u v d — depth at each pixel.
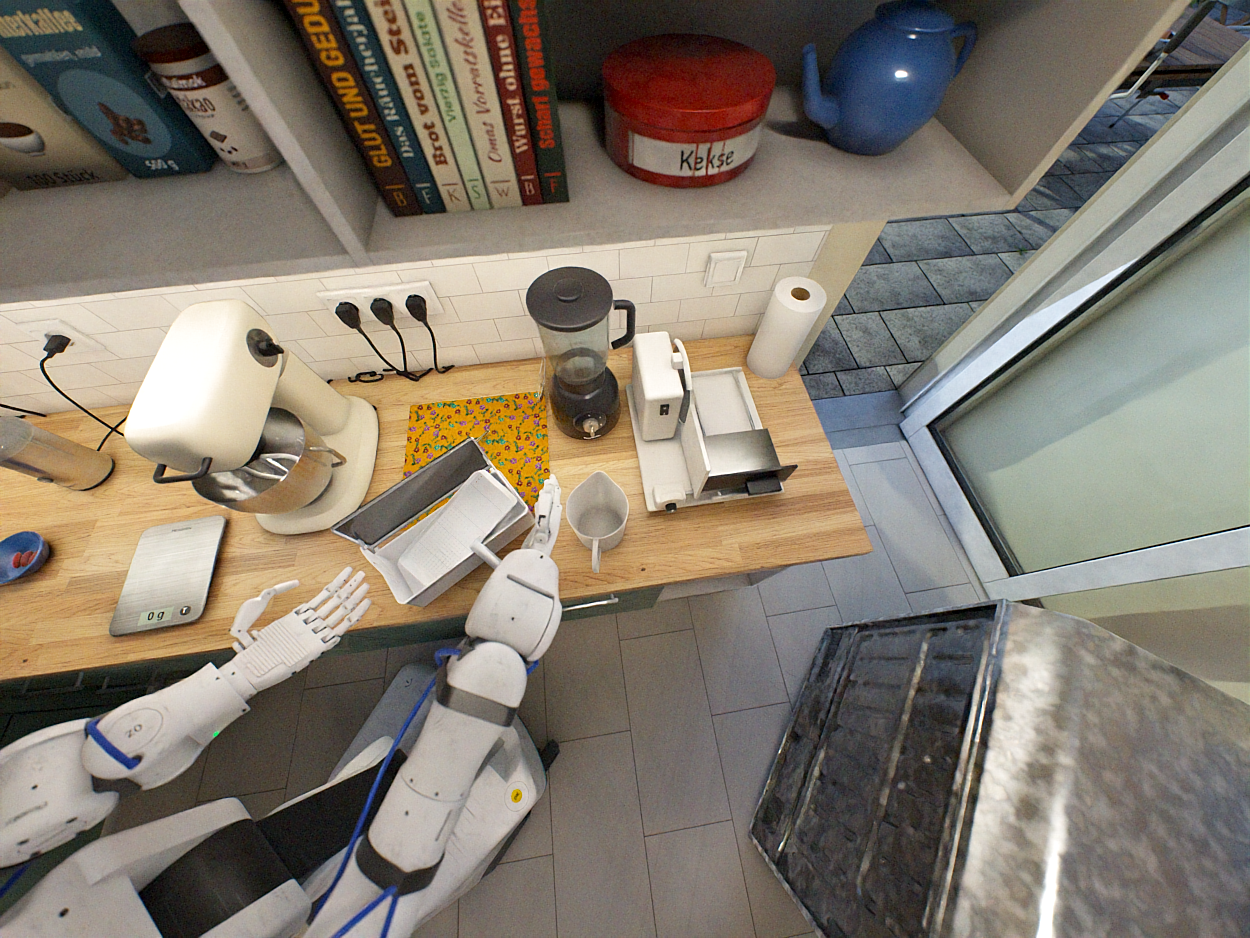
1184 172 1.018
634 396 0.980
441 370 1.060
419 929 1.221
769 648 1.582
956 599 1.667
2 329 0.778
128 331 0.826
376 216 0.465
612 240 0.466
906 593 1.679
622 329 1.033
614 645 1.586
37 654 0.751
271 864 0.536
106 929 0.380
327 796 0.712
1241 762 0.632
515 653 0.453
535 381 1.045
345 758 1.111
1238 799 0.610
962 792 0.694
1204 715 0.661
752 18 0.543
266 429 0.825
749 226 0.475
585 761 1.416
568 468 0.933
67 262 0.429
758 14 0.540
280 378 0.772
